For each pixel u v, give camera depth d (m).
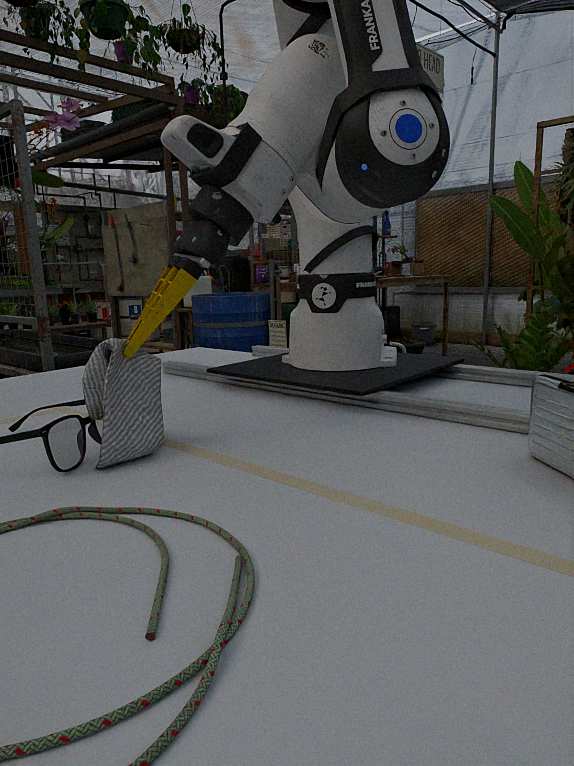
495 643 0.256
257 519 0.391
